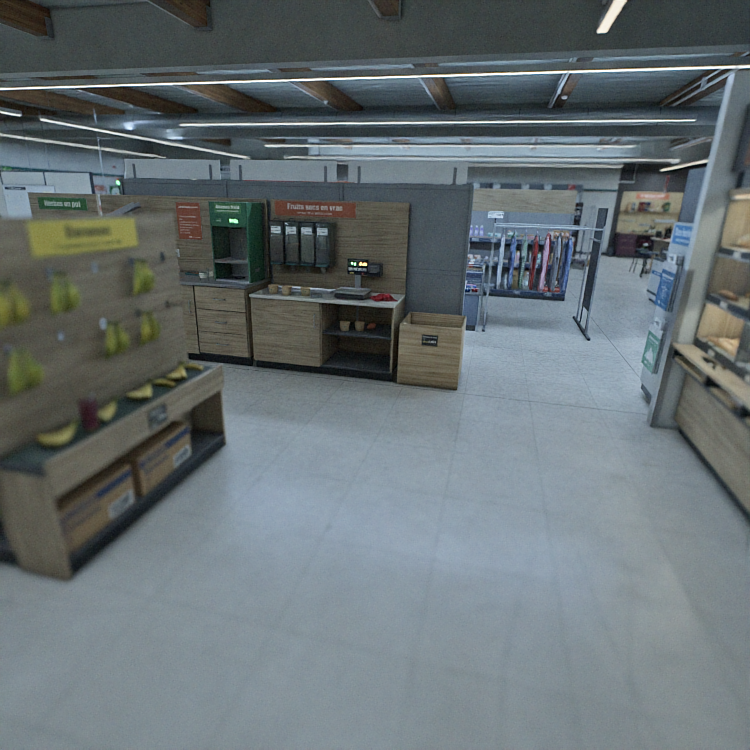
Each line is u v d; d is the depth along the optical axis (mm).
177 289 3254
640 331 7277
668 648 2034
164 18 5578
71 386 2495
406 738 1665
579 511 2933
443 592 2294
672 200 17654
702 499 3090
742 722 1748
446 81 8840
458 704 1783
